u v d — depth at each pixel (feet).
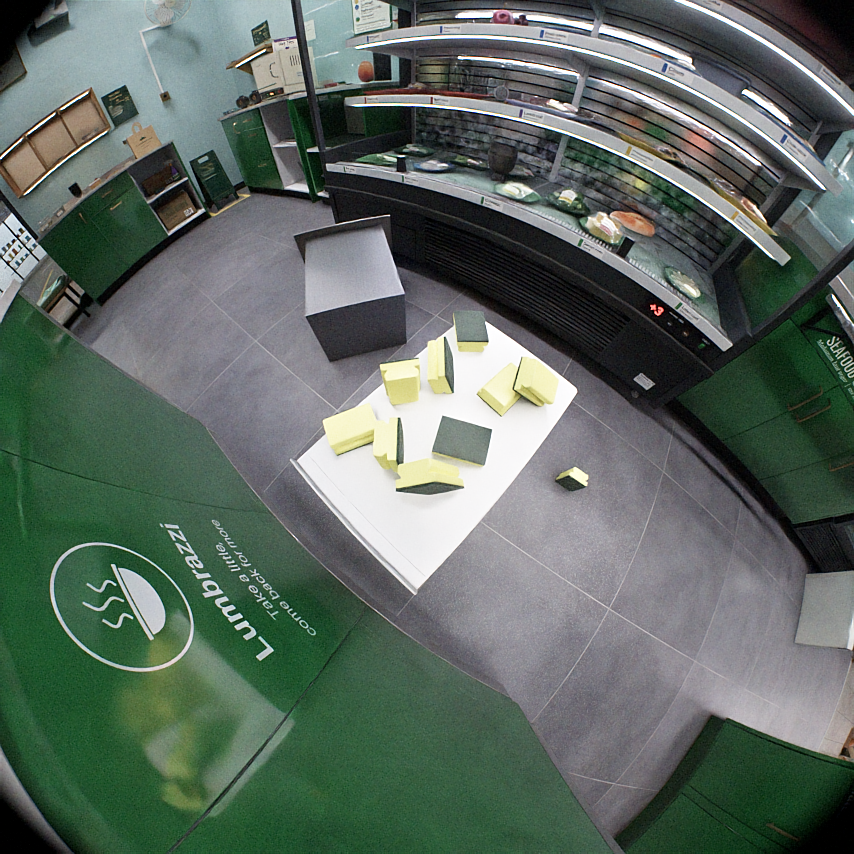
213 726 0.328
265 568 1.339
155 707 0.254
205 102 3.236
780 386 1.529
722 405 2.295
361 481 1.508
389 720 0.786
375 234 2.862
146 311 3.851
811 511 1.643
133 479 0.887
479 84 2.130
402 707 0.925
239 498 1.888
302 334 3.436
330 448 1.580
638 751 1.305
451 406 1.711
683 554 2.329
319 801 0.278
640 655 1.888
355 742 0.573
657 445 2.907
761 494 2.504
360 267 2.639
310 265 2.645
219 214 5.605
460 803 0.426
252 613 0.908
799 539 2.163
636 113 1.466
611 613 2.127
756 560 2.163
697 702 1.454
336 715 0.662
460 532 1.410
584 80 1.453
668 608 2.081
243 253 4.429
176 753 0.188
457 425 1.515
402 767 0.539
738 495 2.596
